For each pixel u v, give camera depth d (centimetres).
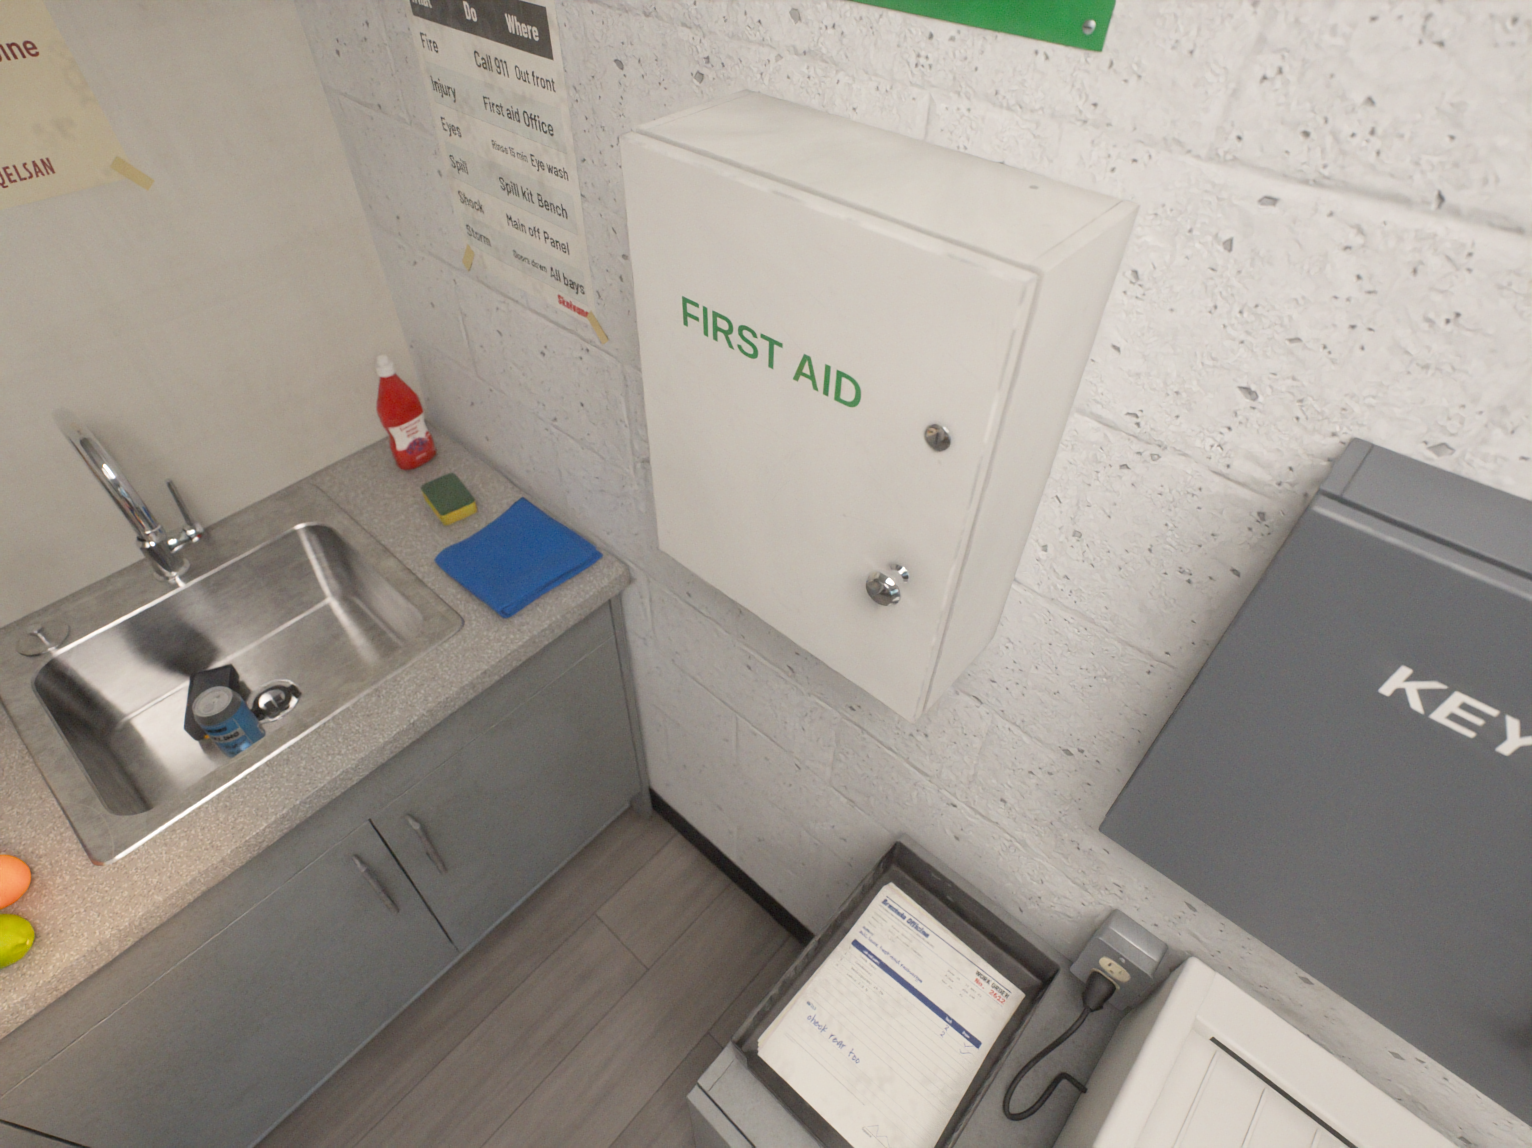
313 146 128.8
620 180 90.6
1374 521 48.6
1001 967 110.3
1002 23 55.4
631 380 110.4
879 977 109.1
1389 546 47.8
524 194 104.3
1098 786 89.7
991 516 65.3
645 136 64.7
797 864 161.6
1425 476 51.3
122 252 117.6
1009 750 97.0
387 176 126.9
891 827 127.1
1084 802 92.7
